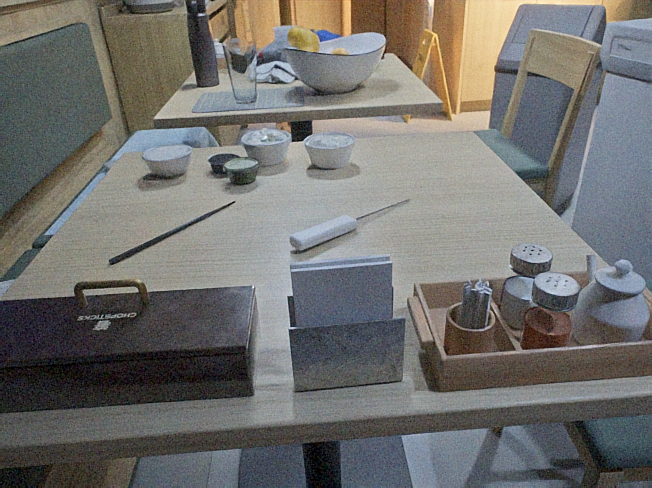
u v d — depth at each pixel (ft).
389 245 2.234
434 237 2.279
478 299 1.459
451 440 4.124
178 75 7.854
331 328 1.391
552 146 6.948
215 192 2.819
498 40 11.324
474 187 2.734
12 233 4.773
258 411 1.448
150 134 6.851
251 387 1.478
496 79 7.070
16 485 2.293
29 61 4.885
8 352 1.413
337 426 1.428
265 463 3.956
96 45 7.216
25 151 4.708
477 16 11.043
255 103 4.465
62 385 1.436
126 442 1.404
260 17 13.778
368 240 2.280
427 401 1.455
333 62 4.307
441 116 12.078
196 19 4.742
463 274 2.012
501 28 11.200
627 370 1.485
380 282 1.398
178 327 1.478
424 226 2.373
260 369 1.596
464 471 3.875
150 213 2.618
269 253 2.216
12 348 1.427
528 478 3.803
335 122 12.009
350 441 4.101
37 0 5.606
